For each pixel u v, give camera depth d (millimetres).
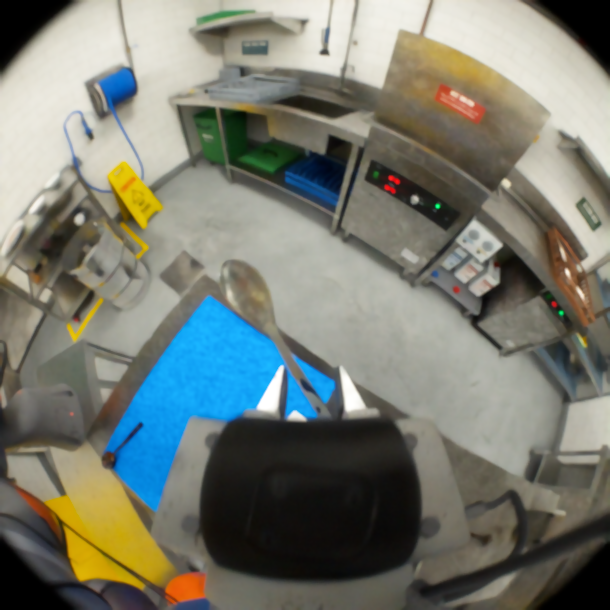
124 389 364
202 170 1935
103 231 947
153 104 1086
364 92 1085
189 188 1814
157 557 251
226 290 120
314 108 1234
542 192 800
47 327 1131
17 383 775
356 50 812
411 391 1284
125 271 1121
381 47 717
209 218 1672
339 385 106
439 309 1532
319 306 1455
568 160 480
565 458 789
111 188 1199
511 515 263
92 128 776
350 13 538
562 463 768
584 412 858
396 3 348
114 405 345
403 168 886
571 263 792
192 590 87
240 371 409
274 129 1183
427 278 1533
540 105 231
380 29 588
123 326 1263
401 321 1465
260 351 428
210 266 1500
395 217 1161
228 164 1642
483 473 341
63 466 296
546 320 864
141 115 1077
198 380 393
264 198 1799
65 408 344
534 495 277
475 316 1503
